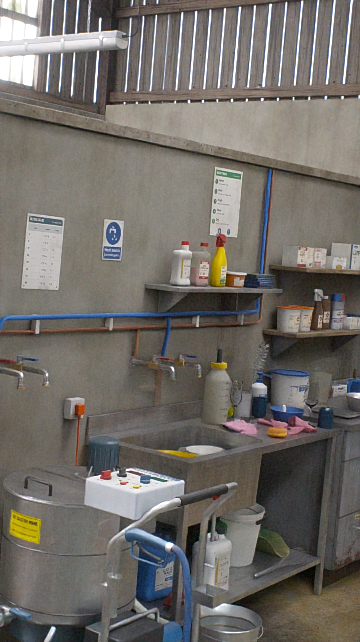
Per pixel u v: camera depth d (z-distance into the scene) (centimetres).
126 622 322.3
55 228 391.4
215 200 478.5
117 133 412.3
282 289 534.3
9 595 333.9
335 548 498.6
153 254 444.6
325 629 452.4
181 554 279.0
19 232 376.3
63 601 325.5
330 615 470.2
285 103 798.5
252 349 522.6
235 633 373.2
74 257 402.7
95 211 409.8
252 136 818.7
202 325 477.8
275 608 473.4
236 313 499.5
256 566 473.0
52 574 324.9
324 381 567.3
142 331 444.7
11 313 377.9
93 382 421.4
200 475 402.8
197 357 444.0
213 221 479.2
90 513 324.3
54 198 389.4
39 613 326.8
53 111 380.7
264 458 523.7
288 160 797.7
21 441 390.4
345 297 602.7
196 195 465.9
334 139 771.6
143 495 297.4
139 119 893.6
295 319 522.5
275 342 537.1
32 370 354.7
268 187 511.1
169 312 453.2
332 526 499.2
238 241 499.6
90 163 403.9
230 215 490.5
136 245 434.1
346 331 561.3
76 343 409.8
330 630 451.7
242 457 417.6
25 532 327.8
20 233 376.8
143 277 440.7
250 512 488.8
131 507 296.3
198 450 451.9
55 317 390.5
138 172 429.4
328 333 543.7
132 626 322.0
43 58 858.2
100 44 561.9
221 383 502.2
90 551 325.7
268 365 537.9
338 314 565.7
